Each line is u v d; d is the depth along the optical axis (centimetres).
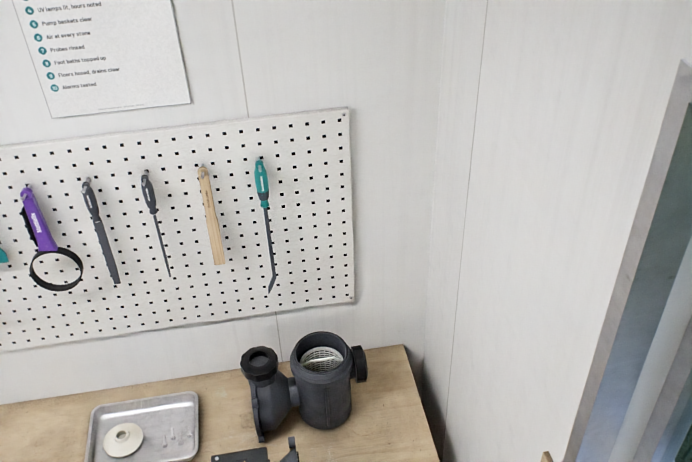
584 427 106.2
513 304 131.7
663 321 92.5
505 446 149.1
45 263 173.6
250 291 190.5
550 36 100.9
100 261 175.9
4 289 176.7
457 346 178.3
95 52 143.8
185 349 204.2
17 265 172.7
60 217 165.8
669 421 101.9
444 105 160.6
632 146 82.8
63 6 137.0
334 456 187.7
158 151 158.7
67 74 145.8
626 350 94.9
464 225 156.9
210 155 161.5
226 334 203.0
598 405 102.2
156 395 205.9
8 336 186.9
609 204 90.2
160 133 155.9
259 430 184.2
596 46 88.1
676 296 89.6
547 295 114.7
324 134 162.7
